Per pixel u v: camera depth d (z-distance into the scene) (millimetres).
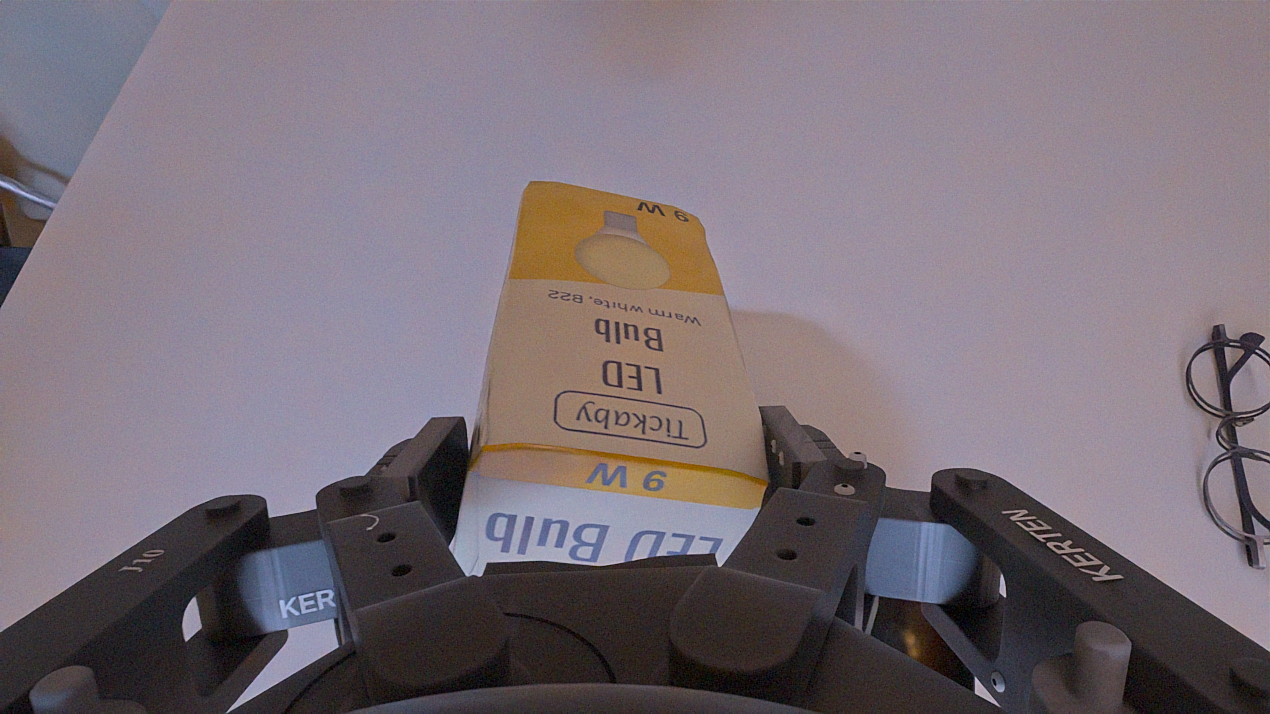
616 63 540
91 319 468
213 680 92
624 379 140
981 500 99
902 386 401
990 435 384
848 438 390
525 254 171
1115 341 403
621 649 70
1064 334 408
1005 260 434
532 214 189
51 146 1166
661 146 497
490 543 135
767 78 520
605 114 516
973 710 60
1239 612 334
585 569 87
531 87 535
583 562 141
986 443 382
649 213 209
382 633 59
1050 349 404
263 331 452
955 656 291
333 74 560
